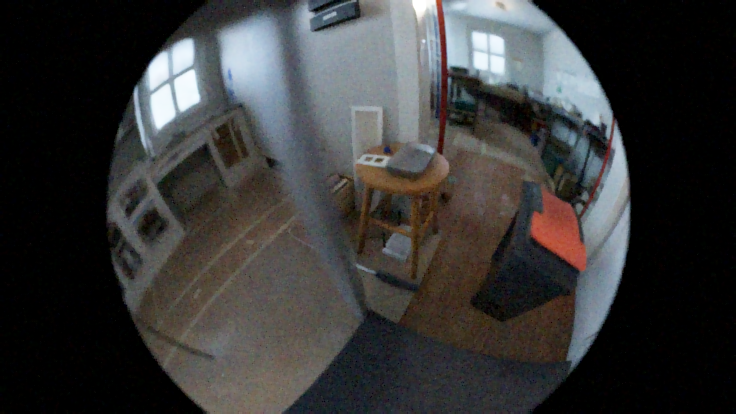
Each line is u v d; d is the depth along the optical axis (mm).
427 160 533
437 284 724
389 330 419
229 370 377
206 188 1642
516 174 1299
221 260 884
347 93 749
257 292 737
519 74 2098
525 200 439
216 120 1153
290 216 1145
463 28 2097
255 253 925
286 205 1237
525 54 1620
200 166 1482
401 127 713
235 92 1239
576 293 393
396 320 627
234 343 504
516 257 321
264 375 414
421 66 506
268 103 107
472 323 554
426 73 565
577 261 188
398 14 366
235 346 493
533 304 330
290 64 94
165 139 904
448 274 751
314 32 562
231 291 725
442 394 242
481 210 1024
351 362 353
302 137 127
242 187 1534
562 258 233
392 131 769
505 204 1035
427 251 860
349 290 296
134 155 505
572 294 415
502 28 1500
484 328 520
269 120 115
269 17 52
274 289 755
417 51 457
